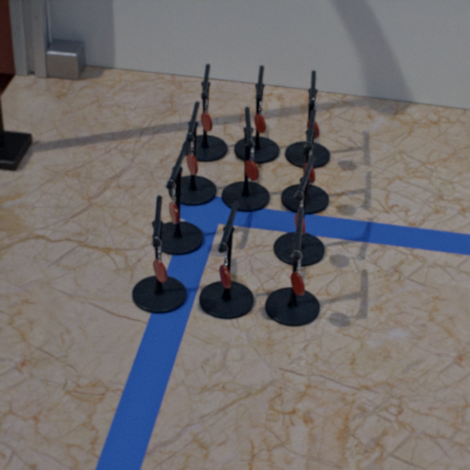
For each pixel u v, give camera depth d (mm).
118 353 895
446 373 890
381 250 1019
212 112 1206
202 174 1108
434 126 1203
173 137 1162
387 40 1197
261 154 1134
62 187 1081
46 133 1160
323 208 1064
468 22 1166
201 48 1243
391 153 1154
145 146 1146
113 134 1162
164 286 959
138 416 839
